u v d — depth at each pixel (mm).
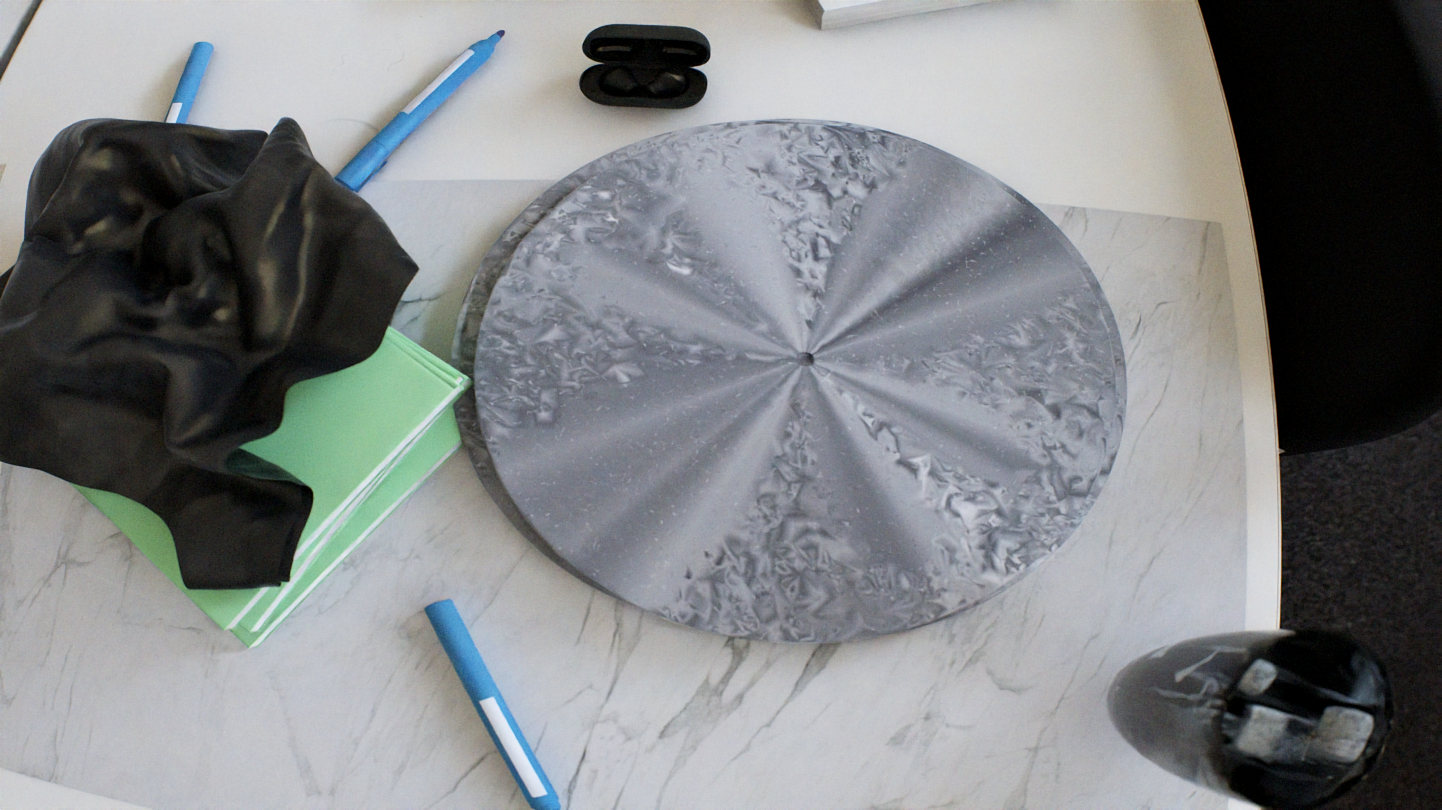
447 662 452
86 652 454
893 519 448
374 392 443
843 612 438
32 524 472
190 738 443
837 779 435
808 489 452
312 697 448
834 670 447
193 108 532
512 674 450
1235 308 485
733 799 434
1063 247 482
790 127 499
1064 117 514
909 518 448
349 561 464
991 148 509
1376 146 456
